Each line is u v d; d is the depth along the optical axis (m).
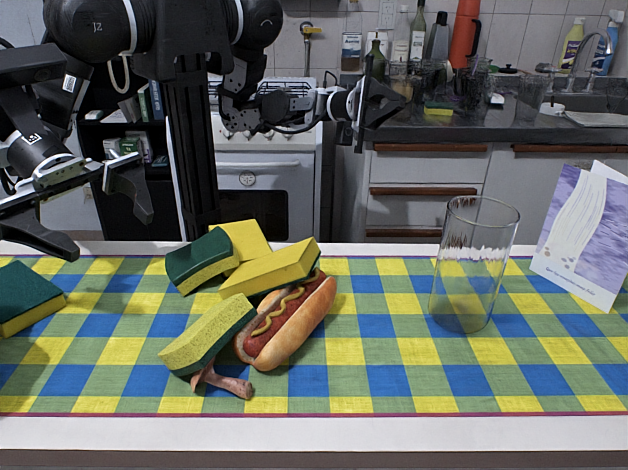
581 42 1.611
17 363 0.440
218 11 0.721
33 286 0.513
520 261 0.612
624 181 0.484
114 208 2.002
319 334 0.482
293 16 1.789
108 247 0.638
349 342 0.471
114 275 0.575
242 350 0.426
